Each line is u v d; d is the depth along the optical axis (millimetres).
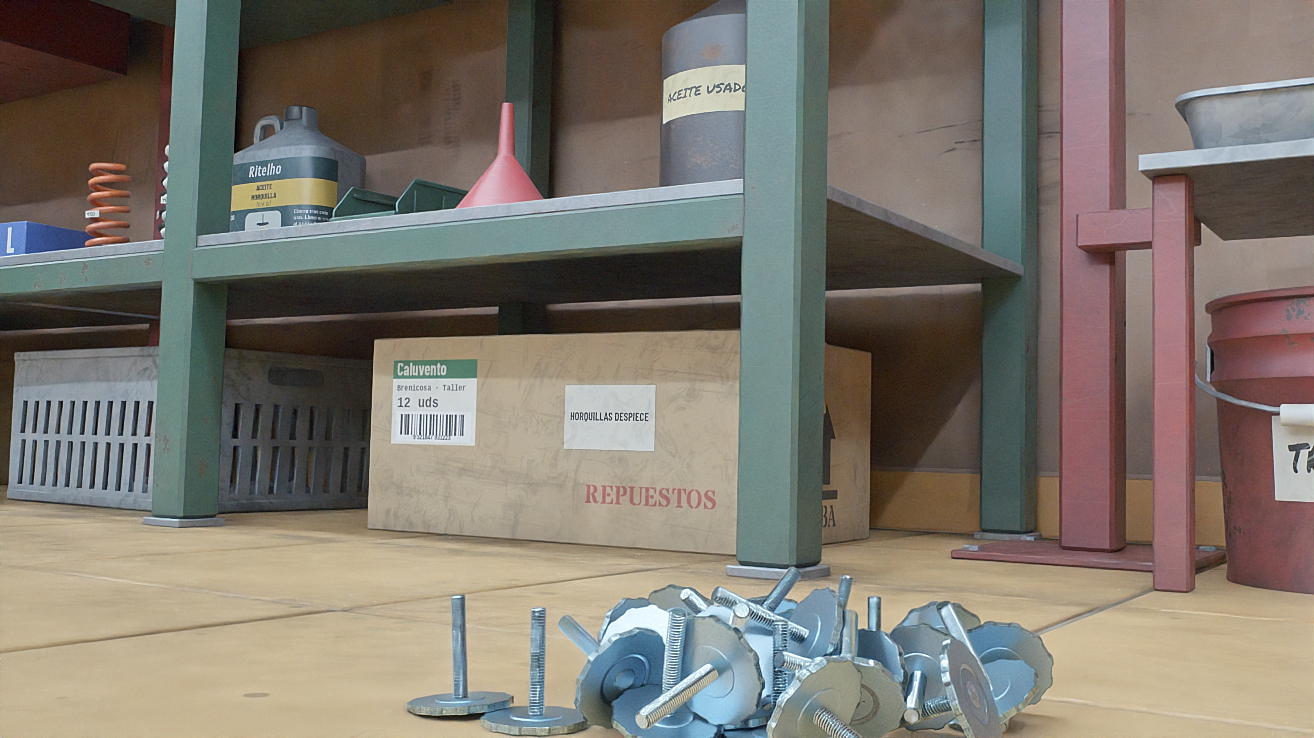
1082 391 1177
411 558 1041
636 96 1796
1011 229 1418
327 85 2139
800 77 958
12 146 2642
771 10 973
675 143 1144
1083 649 641
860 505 1358
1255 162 889
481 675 534
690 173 1127
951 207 1535
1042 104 1484
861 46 1614
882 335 1572
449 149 1981
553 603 777
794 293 947
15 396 1743
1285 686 549
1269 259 1342
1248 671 586
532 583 886
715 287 1576
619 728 417
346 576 898
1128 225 1131
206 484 1338
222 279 1306
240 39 2091
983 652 478
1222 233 1177
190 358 1324
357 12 1945
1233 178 942
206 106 1346
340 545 1146
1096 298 1176
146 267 1370
